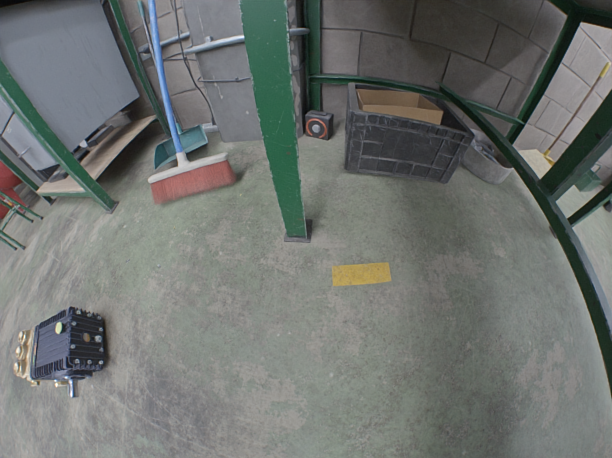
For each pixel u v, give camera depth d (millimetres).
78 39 215
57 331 144
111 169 733
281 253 454
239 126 695
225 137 737
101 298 324
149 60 545
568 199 571
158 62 329
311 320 360
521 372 211
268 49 153
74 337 168
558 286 316
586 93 338
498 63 475
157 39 294
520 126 625
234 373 281
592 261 327
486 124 374
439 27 446
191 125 888
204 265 427
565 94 414
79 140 361
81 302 298
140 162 734
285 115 220
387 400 247
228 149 725
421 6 400
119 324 295
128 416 161
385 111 480
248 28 132
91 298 316
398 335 330
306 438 204
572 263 155
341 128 801
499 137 334
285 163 285
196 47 403
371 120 467
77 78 278
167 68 601
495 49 433
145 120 730
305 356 313
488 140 696
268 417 229
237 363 295
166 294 370
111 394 178
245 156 688
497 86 559
